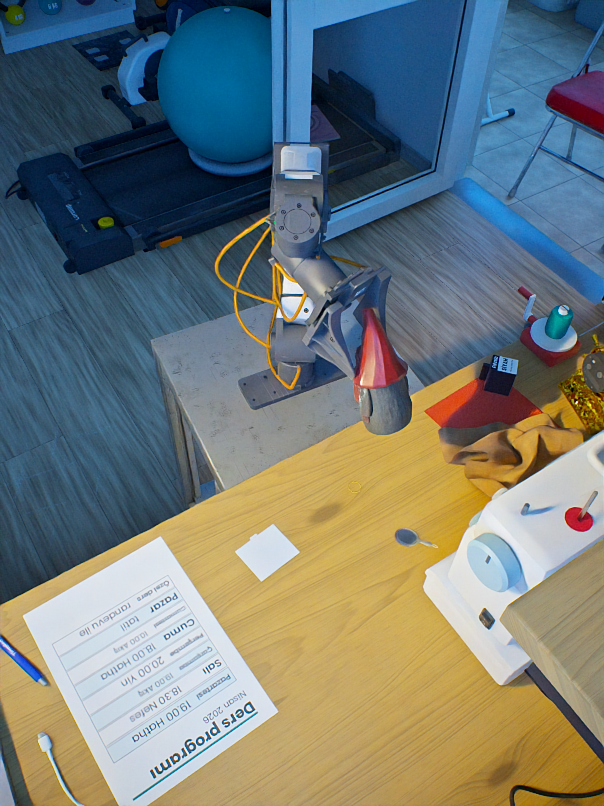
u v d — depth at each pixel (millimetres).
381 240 2628
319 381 1290
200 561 1007
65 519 1881
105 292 2428
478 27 2292
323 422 1245
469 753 855
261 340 1365
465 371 1240
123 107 3105
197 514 1055
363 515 1059
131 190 2662
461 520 1056
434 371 2231
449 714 883
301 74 2017
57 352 2252
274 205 977
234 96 2388
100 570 996
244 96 2394
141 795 819
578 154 3021
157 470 1983
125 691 892
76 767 837
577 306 2429
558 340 1238
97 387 2165
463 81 2422
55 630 939
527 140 3079
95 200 2548
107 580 985
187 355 1337
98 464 1992
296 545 1026
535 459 1077
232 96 2387
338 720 877
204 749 852
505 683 889
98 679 901
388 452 1130
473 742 863
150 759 843
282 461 1116
